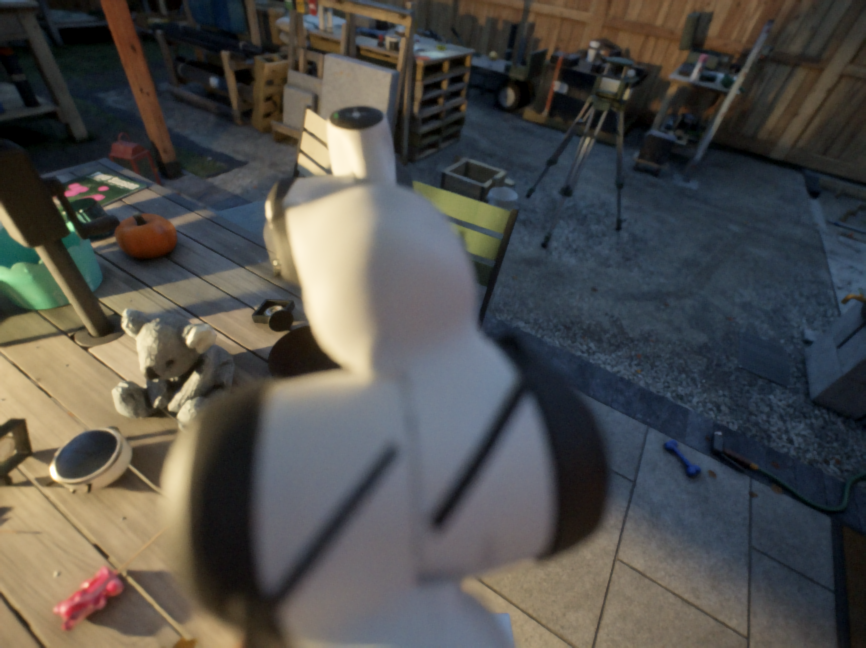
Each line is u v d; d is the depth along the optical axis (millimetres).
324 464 170
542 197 3307
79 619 512
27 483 633
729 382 2004
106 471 613
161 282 997
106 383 777
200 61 3987
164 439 709
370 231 208
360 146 500
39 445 677
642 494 1520
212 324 916
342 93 3043
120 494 636
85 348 841
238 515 159
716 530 1452
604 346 2089
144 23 3707
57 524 597
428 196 1329
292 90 3252
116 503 626
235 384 808
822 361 2029
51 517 603
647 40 4680
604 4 4691
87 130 3184
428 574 179
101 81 4095
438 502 173
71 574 556
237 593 160
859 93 4063
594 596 1257
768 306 2526
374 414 184
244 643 160
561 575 1289
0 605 524
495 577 1264
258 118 3534
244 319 939
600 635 1185
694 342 2191
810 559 1415
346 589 167
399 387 199
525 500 184
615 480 1549
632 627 1208
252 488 163
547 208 3171
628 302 2387
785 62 4200
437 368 210
